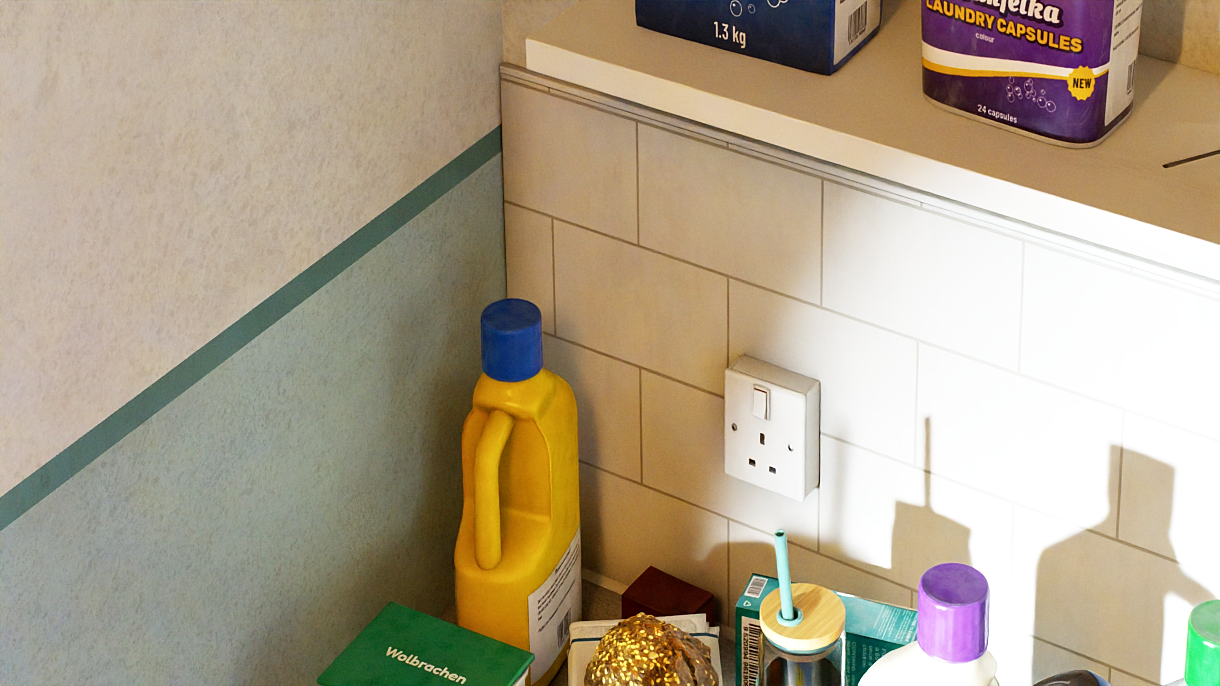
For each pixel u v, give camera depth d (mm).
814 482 2546
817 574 2588
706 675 2436
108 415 2229
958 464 2459
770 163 2476
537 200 2645
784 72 2228
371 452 2557
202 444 2340
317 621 2531
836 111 2169
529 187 2646
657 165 2550
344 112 2429
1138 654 2411
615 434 2679
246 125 2315
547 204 2640
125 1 2159
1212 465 2312
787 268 2501
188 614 2365
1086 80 2085
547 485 2547
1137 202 2038
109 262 2197
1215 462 2310
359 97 2444
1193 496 2332
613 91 2254
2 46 2052
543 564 2555
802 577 2600
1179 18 2217
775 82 2213
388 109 2484
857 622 2454
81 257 2168
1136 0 2107
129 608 2296
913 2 2334
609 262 2618
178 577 2344
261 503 2426
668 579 2648
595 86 2263
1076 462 2388
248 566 2426
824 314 2493
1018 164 2091
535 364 2524
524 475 2550
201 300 2305
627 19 2316
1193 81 2201
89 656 2263
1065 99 2095
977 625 2156
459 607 2563
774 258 2506
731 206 2516
